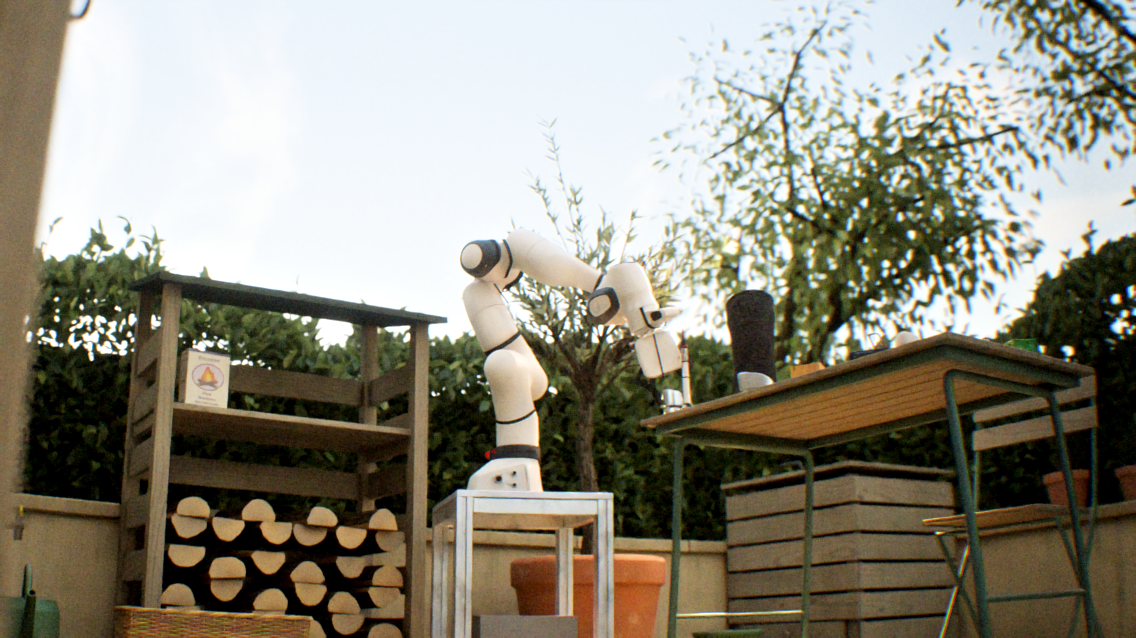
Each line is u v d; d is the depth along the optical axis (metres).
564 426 4.235
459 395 4.075
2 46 0.534
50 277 3.584
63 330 3.474
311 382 3.337
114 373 3.711
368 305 2.986
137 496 3.010
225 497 3.631
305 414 3.893
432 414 4.113
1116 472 2.947
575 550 3.615
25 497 2.911
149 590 2.599
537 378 2.672
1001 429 2.483
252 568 2.797
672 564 2.300
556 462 4.081
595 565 2.387
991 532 3.345
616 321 2.495
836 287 6.194
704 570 3.824
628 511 4.184
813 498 3.477
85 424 3.654
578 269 2.638
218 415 2.843
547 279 2.639
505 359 2.587
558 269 2.623
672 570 2.296
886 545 3.323
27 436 3.448
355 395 3.386
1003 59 5.418
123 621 2.179
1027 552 3.206
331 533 2.884
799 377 1.953
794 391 1.991
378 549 2.929
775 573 3.589
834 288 5.798
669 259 7.709
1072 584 3.001
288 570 2.845
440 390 4.061
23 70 0.535
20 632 2.399
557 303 3.307
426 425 3.029
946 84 5.673
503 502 2.401
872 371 1.803
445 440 4.085
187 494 3.610
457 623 2.315
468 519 2.385
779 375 4.781
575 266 2.635
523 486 2.541
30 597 2.302
